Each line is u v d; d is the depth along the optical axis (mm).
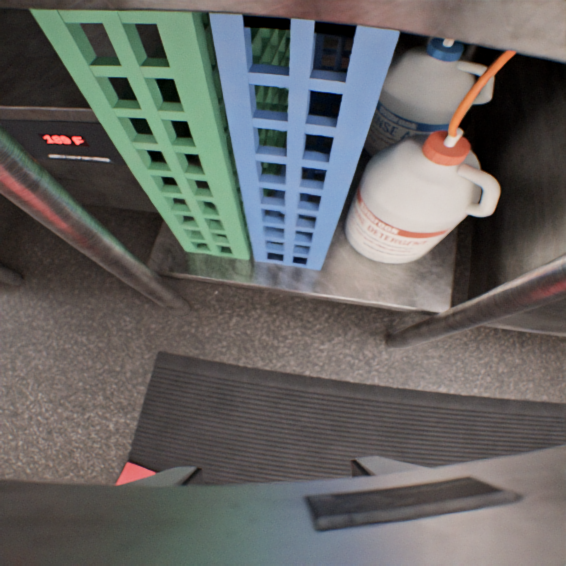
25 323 863
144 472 739
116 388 817
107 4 85
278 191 699
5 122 506
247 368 836
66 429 780
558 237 440
